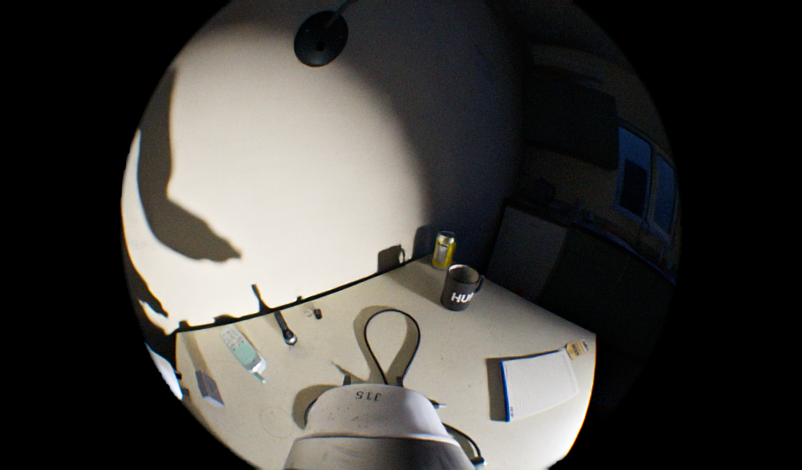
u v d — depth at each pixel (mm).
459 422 143
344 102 295
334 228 388
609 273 602
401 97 376
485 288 484
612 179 751
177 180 111
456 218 765
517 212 1184
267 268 297
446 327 349
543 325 321
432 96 439
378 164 410
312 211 338
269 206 271
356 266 469
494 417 137
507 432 97
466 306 395
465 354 279
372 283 474
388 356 273
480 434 111
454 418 152
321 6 130
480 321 363
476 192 831
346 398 59
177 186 114
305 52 180
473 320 367
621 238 686
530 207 1074
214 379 85
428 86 415
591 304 710
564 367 176
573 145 863
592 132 675
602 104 472
